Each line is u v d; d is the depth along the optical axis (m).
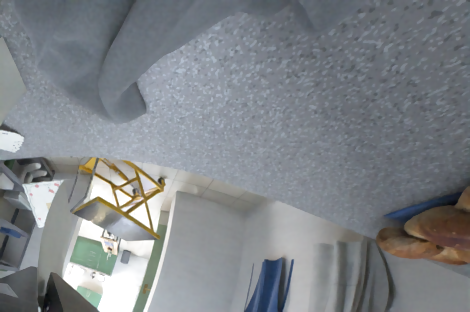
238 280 0.875
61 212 0.186
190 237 1.154
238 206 0.881
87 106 0.176
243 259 0.856
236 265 0.908
